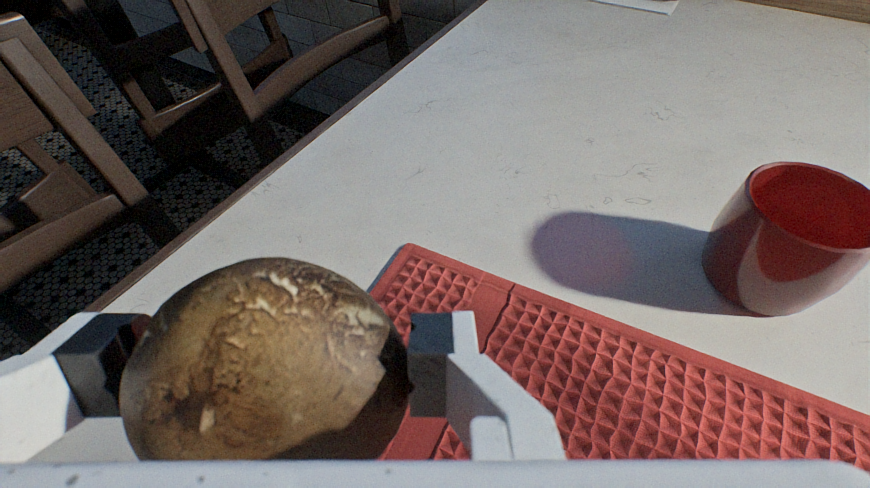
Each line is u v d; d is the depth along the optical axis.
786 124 0.356
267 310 0.084
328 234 0.298
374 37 0.820
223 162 1.531
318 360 0.084
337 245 0.292
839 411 0.210
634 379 0.223
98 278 1.223
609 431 0.208
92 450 0.214
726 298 0.254
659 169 0.327
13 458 0.086
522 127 0.367
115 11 1.117
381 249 0.288
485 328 0.245
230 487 0.053
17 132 0.447
